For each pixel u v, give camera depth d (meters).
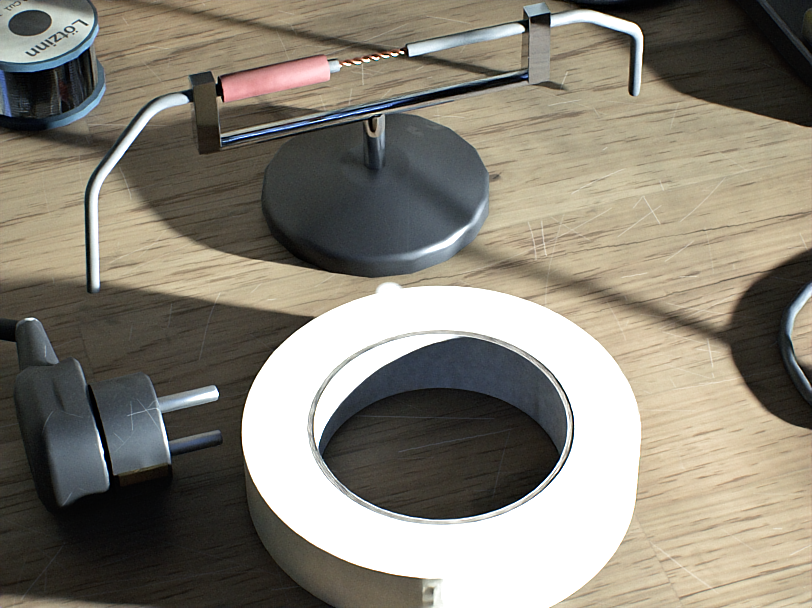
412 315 0.731
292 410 0.702
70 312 0.769
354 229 0.781
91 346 0.757
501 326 0.727
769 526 0.698
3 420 0.734
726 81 0.854
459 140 0.817
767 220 0.798
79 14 0.838
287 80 0.755
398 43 0.873
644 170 0.818
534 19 0.773
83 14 0.838
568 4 0.890
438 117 0.841
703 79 0.855
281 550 0.682
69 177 0.819
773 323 0.762
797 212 0.801
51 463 0.680
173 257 0.788
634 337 0.758
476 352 0.728
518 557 0.659
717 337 0.757
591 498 0.675
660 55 0.866
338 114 0.775
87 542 0.696
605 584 0.683
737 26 0.879
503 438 0.726
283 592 0.682
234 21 0.884
